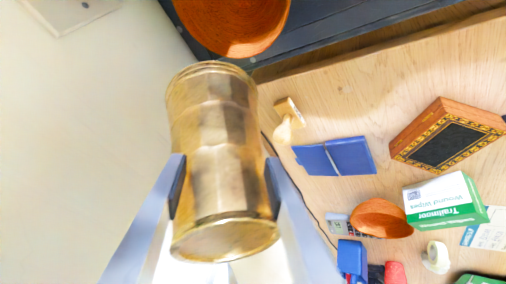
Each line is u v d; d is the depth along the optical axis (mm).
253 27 249
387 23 223
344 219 573
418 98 299
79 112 206
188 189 110
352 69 299
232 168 114
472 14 256
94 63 222
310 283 60
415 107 310
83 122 208
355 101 333
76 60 209
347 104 341
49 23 188
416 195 403
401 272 674
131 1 264
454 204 344
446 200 356
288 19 250
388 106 322
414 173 401
